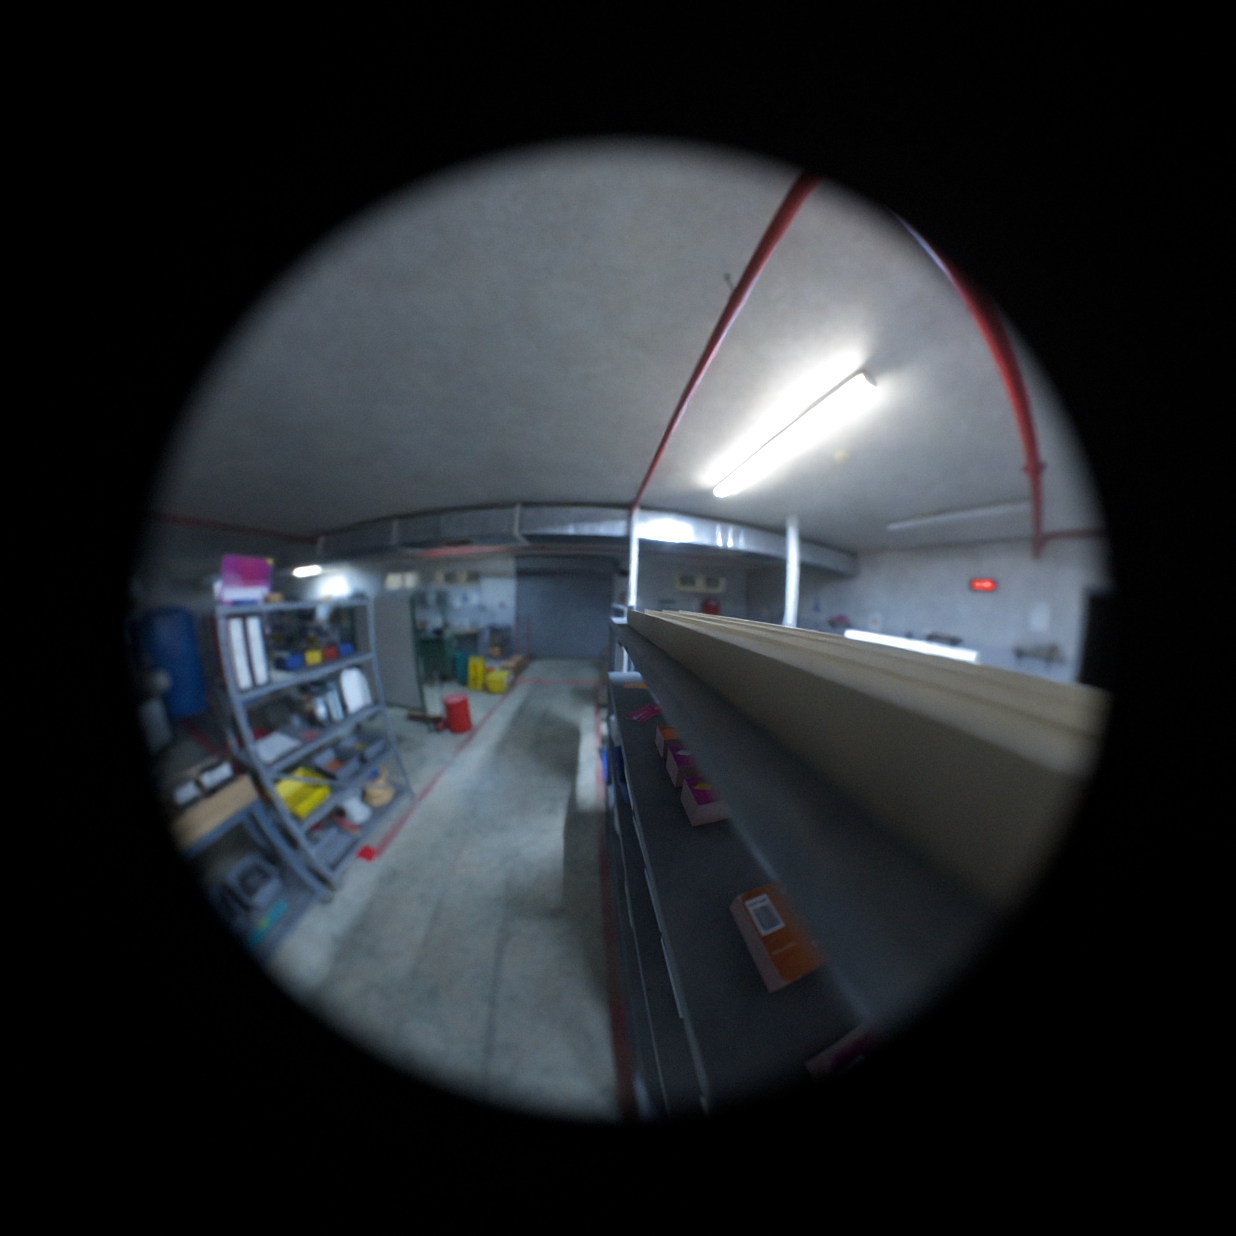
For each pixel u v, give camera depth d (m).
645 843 0.252
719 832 0.261
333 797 0.599
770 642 0.207
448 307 0.295
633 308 0.424
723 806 0.099
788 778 0.082
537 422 1.089
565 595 5.831
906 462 0.758
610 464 1.631
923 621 1.867
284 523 1.220
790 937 0.087
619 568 5.722
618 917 0.670
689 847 0.241
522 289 0.311
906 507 1.211
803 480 1.438
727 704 0.169
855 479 1.178
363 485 1.266
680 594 6.210
